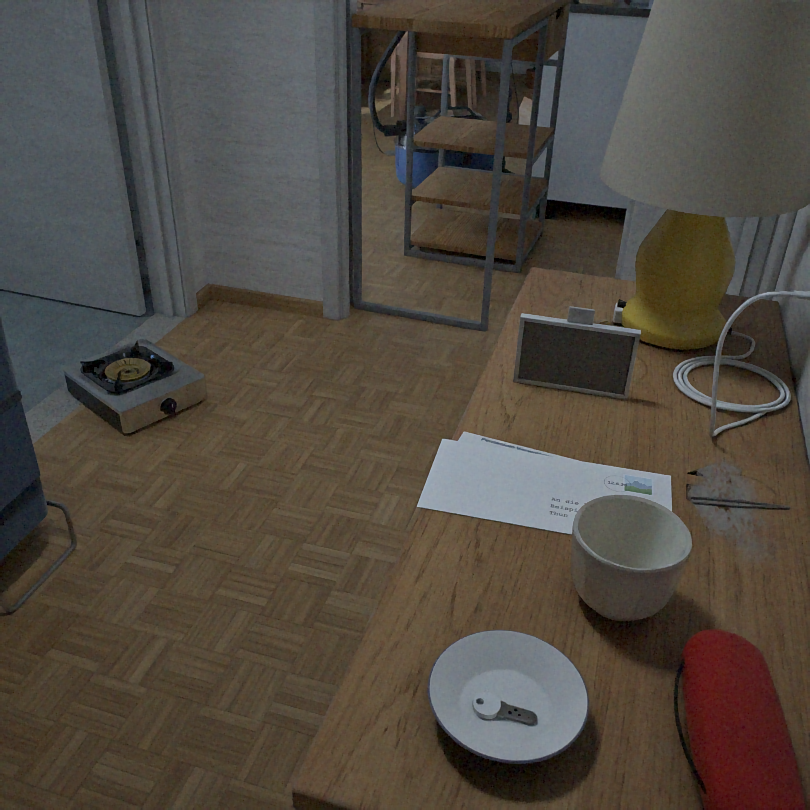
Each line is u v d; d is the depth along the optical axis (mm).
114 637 1695
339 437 2322
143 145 2610
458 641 594
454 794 520
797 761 545
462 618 645
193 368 2451
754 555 714
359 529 1994
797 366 988
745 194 861
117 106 2775
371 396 2511
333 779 527
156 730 1513
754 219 2127
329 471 2187
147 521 2002
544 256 3492
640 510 661
